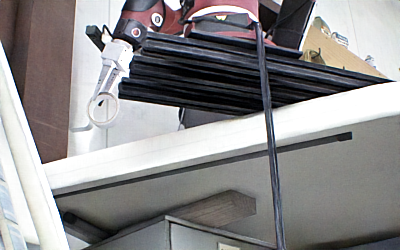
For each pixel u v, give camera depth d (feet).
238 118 3.815
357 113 3.484
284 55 3.445
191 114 5.408
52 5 6.244
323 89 3.762
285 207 5.009
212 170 4.331
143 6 5.597
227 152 3.838
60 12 6.289
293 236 5.694
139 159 4.047
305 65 3.476
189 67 3.490
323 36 10.538
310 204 4.959
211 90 3.586
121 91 3.576
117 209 4.987
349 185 4.614
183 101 3.692
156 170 4.065
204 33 3.254
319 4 12.494
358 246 5.632
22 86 6.331
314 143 3.748
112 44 5.588
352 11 13.580
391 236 5.783
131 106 7.945
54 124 5.808
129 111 7.893
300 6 5.346
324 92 3.755
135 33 5.509
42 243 2.141
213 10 3.532
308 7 5.447
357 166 4.302
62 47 6.164
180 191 4.666
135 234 4.935
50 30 6.124
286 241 5.826
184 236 4.778
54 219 2.778
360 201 4.921
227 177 4.444
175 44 3.252
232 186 4.595
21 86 6.350
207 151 3.854
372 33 13.979
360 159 4.197
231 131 3.803
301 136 3.653
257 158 4.164
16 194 2.572
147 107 8.135
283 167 4.302
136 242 4.902
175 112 8.468
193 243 4.819
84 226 5.075
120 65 5.600
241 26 3.320
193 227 4.898
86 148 7.235
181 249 4.715
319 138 3.727
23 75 6.384
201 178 4.453
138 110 8.007
